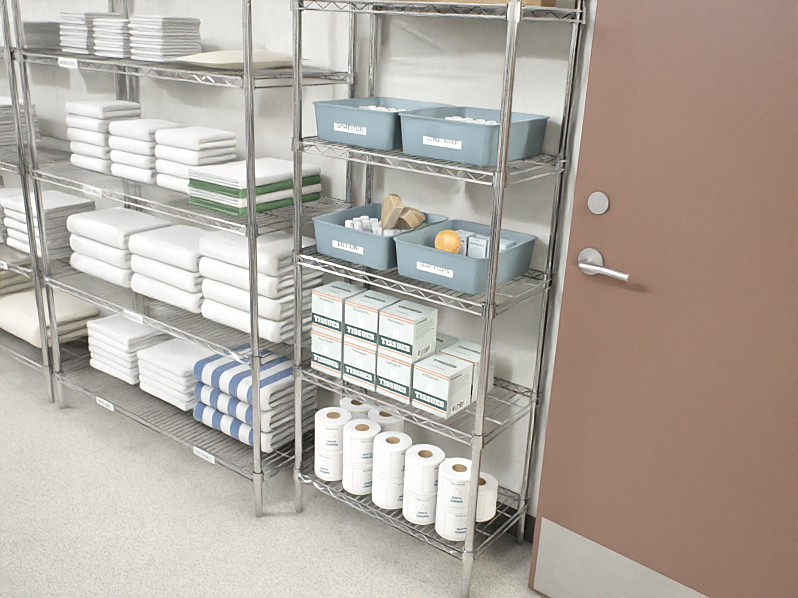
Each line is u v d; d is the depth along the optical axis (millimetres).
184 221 3088
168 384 2840
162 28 2413
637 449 1897
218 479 2707
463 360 2170
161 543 2371
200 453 2591
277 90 2614
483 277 1940
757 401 1678
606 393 1917
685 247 1702
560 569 2140
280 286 2371
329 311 2259
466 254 2203
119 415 3100
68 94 3344
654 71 1657
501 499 2480
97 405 3170
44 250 2905
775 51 1497
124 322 3086
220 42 2718
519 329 2280
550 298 2163
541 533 2154
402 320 2102
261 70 2310
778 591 1747
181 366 2802
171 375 2817
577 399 1976
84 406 3157
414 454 2226
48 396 3166
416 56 2256
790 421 1642
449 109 2113
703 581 1864
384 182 2442
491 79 2132
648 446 1875
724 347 1697
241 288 2439
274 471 2769
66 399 3207
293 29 2042
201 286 2622
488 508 2265
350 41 2339
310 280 2487
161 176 2581
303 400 2661
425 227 2170
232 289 2471
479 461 2044
